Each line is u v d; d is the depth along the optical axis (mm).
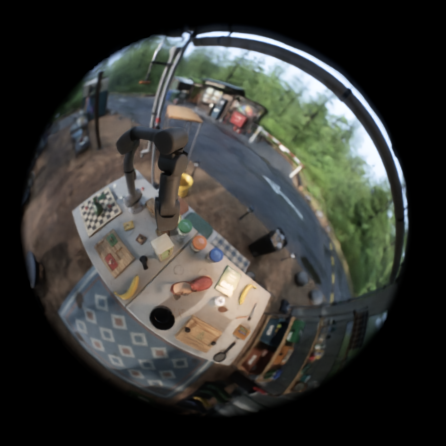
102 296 662
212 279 638
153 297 458
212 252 607
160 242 424
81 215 409
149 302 435
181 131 227
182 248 665
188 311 492
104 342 337
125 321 658
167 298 486
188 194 1793
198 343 379
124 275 440
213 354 380
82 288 545
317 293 1714
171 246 436
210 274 648
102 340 338
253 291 697
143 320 368
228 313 562
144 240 571
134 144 287
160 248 413
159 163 275
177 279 559
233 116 4758
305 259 2389
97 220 466
